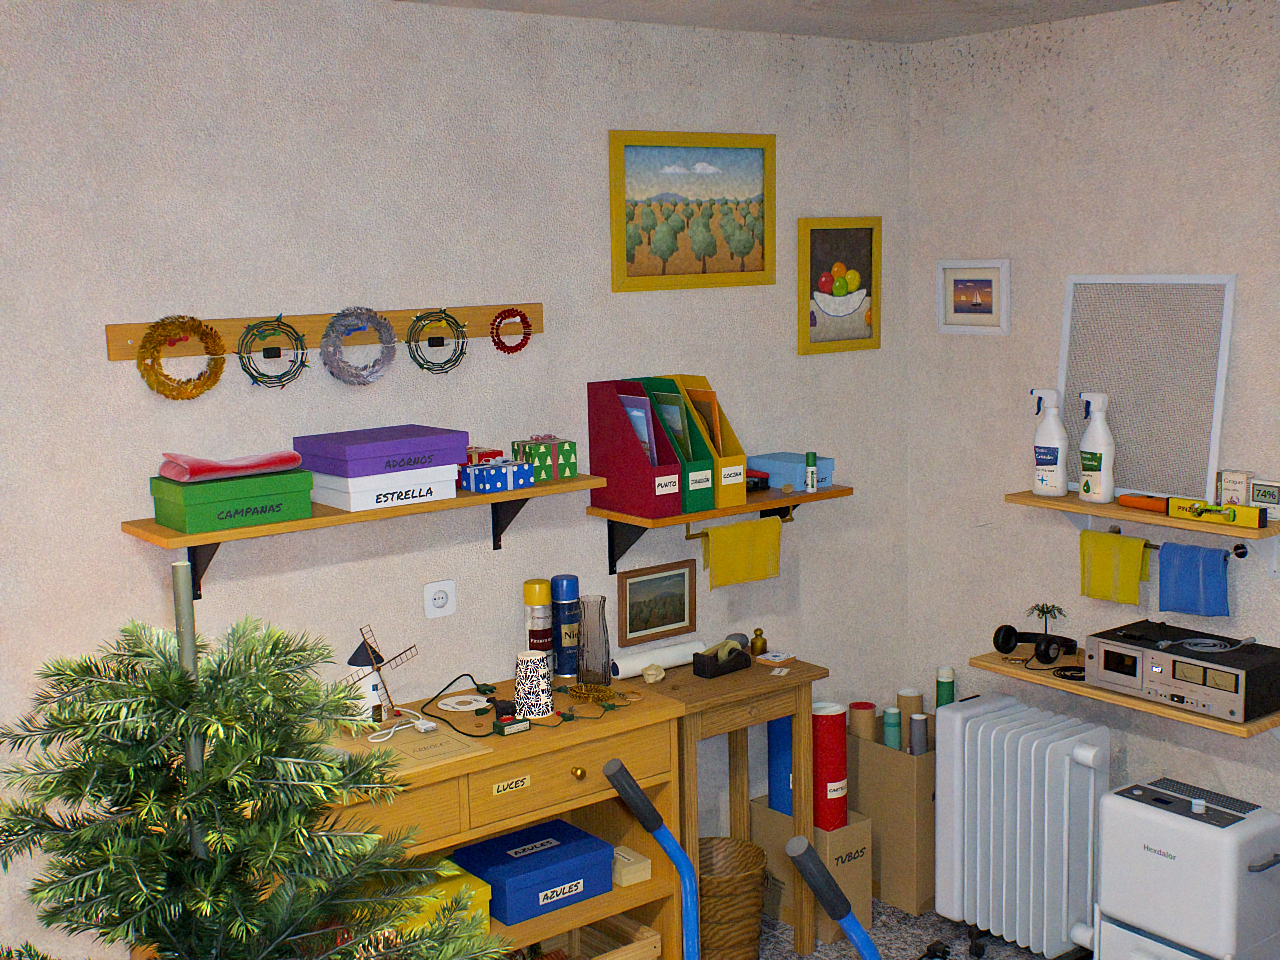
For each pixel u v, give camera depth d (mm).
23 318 2861
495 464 3295
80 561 2973
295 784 1344
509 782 3135
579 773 3209
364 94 3230
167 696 1279
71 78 2868
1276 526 3352
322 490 3151
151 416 3027
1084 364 3837
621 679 3703
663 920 3491
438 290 3388
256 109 3090
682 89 3742
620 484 3592
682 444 3587
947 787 3836
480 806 3099
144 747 1294
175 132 2996
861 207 4159
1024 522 4078
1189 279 3602
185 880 1276
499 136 3441
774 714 3716
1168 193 3633
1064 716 3793
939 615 4356
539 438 3596
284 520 2973
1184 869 3325
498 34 3412
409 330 3334
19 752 2944
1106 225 3776
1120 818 3441
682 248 3783
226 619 3169
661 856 3469
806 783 3804
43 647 2949
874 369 4259
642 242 3705
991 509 4162
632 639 3811
